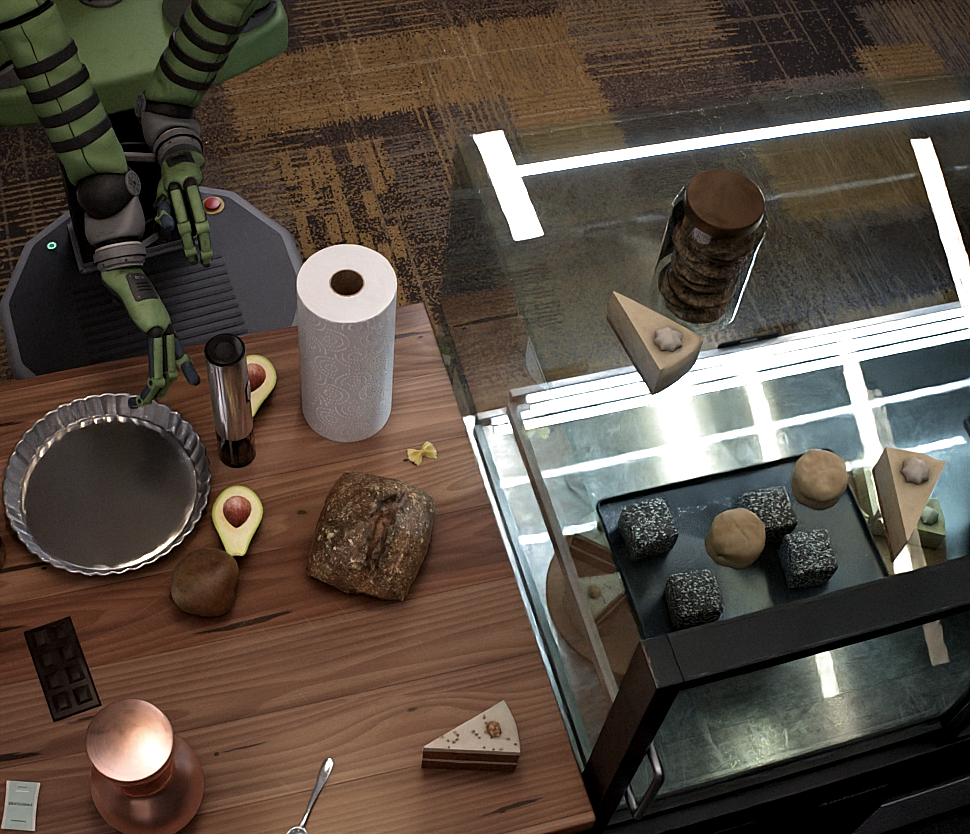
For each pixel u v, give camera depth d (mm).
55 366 2824
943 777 2303
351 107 3595
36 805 1709
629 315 1617
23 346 2843
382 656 1854
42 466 1959
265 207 3407
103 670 1814
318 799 1748
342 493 1895
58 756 1748
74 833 1698
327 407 1948
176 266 2971
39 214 3353
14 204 3364
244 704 1806
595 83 3700
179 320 2901
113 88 2181
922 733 2113
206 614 1827
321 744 1786
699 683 1475
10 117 2181
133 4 2257
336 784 1760
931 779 2284
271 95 3599
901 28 3921
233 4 1812
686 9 3881
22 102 2156
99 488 1948
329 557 1855
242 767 1762
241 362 1789
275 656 1843
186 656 1833
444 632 1878
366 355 1850
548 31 3791
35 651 1815
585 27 3810
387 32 3746
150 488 1954
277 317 2923
